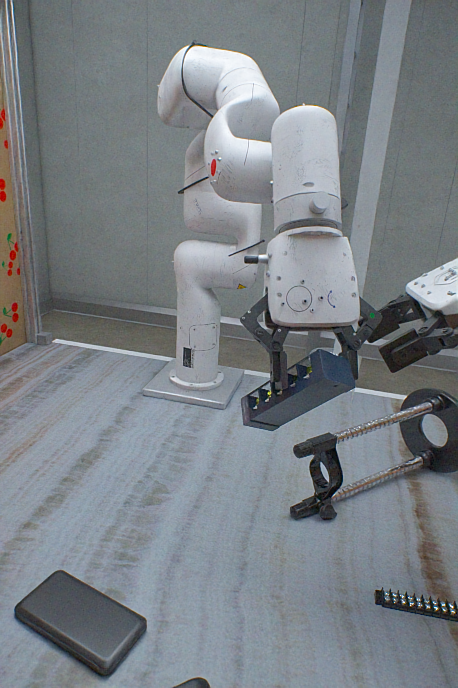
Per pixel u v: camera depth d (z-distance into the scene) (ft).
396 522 2.429
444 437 3.225
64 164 12.911
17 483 2.526
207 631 1.812
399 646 1.804
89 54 11.790
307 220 1.715
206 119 2.849
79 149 12.662
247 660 1.718
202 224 3.183
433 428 3.327
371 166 7.272
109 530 2.258
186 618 1.857
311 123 1.727
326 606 1.946
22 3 11.561
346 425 3.292
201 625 1.834
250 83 2.294
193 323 3.381
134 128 12.104
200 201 3.124
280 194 1.764
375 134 7.116
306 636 1.819
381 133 7.091
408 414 2.601
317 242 1.730
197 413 3.317
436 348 1.552
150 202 12.638
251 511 2.438
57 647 1.719
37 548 2.131
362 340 1.778
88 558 2.097
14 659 1.670
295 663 1.719
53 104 12.442
